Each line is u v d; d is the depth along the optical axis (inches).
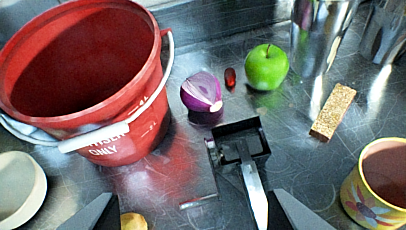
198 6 22.08
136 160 19.40
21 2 19.94
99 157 17.86
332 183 17.06
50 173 20.00
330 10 15.99
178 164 19.06
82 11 18.42
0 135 22.40
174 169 18.90
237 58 23.37
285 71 19.54
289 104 20.38
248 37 24.43
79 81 21.33
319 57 19.35
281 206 3.44
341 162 17.66
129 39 19.67
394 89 19.88
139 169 19.24
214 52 24.07
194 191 17.93
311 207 16.50
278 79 19.58
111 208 3.51
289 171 17.80
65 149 13.55
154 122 17.80
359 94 20.04
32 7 20.36
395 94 19.66
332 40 18.04
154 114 17.32
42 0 20.10
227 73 21.75
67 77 20.46
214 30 24.19
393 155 14.80
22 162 19.07
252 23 24.37
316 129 18.47
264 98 20.94
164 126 19.62
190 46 24.61
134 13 17.47
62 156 20.61
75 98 21.49
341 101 19.29
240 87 21.76
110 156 17.80
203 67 23.34
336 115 18.80
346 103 19.14
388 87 20.03
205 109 19.35
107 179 19.17
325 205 16.45
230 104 21.06
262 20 24.32
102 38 20.00
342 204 16.04
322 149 18.27
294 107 20.19
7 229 16.75
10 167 19.22
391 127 18.43
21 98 16.58
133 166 19.42
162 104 18.14
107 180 19.13
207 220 16.89
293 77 21.59
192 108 19.67
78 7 18.42
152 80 15.57
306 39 18.39
